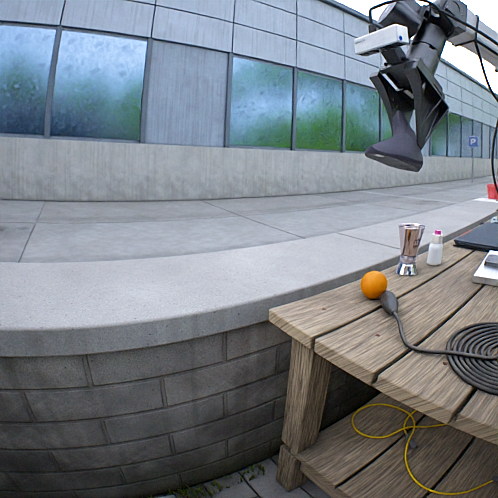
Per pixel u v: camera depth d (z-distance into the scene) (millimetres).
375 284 484
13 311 344
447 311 418
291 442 456
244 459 524
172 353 452
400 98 479
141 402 413
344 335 385
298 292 572
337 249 834
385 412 544
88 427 353
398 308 454
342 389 698
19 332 307
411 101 479
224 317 485
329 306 481
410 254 602
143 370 422
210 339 491
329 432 501
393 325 400
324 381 465
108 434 370
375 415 539
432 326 380
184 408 455
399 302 476
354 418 539
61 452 312
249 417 533
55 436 315
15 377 303
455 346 308
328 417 676
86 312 402
